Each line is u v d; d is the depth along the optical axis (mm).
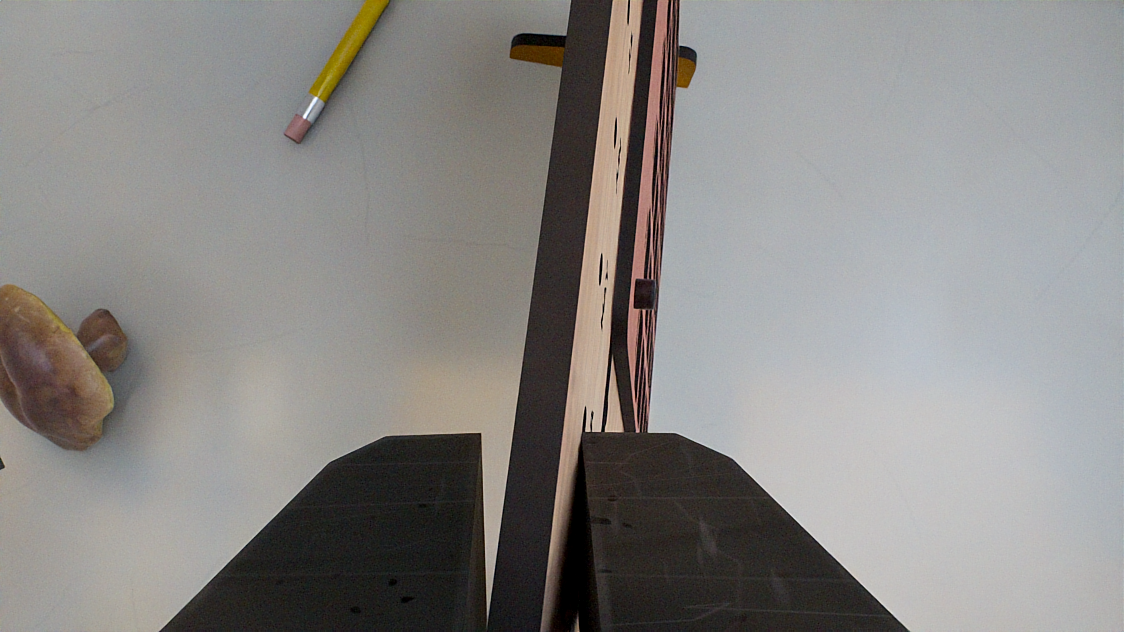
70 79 329
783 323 294
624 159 130
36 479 309
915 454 285
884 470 285
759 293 296
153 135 323
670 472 92
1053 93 297
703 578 78
